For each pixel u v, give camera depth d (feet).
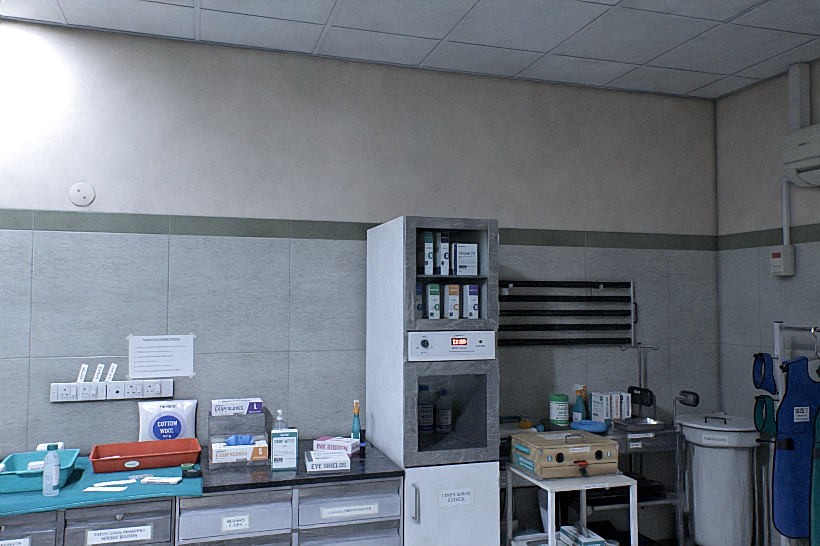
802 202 12.438
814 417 10.151
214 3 9.864
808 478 10.854
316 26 10.655
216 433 10.426
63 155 10.627
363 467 9.601
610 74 12.893
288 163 11.693
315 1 9.772
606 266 13.539
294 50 11.677
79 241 10.625
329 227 11.847
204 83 11.321
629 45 11.442
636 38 11.141
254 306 11.398
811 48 11.645
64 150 10.634
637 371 13.657
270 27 10.706
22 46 10.521
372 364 11.270
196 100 11.270
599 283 13.210
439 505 9.637
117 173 10.852
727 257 14.107
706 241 14.307
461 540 9.718
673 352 13.939
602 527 12.736
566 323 13.209
